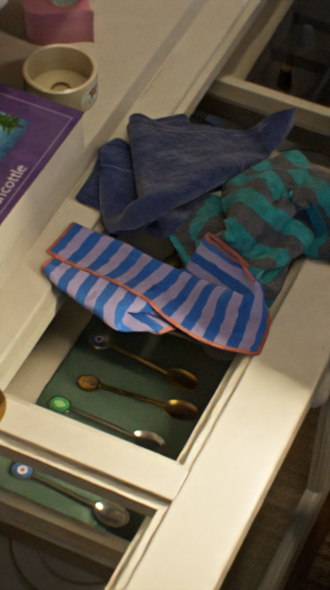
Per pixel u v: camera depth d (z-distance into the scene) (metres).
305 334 1.242
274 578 1.765
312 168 1.321
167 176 1.319
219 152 1.356
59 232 1.312
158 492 1.137
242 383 1.207
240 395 1.199
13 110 1.305
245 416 1.185
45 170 1.267
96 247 1.295
